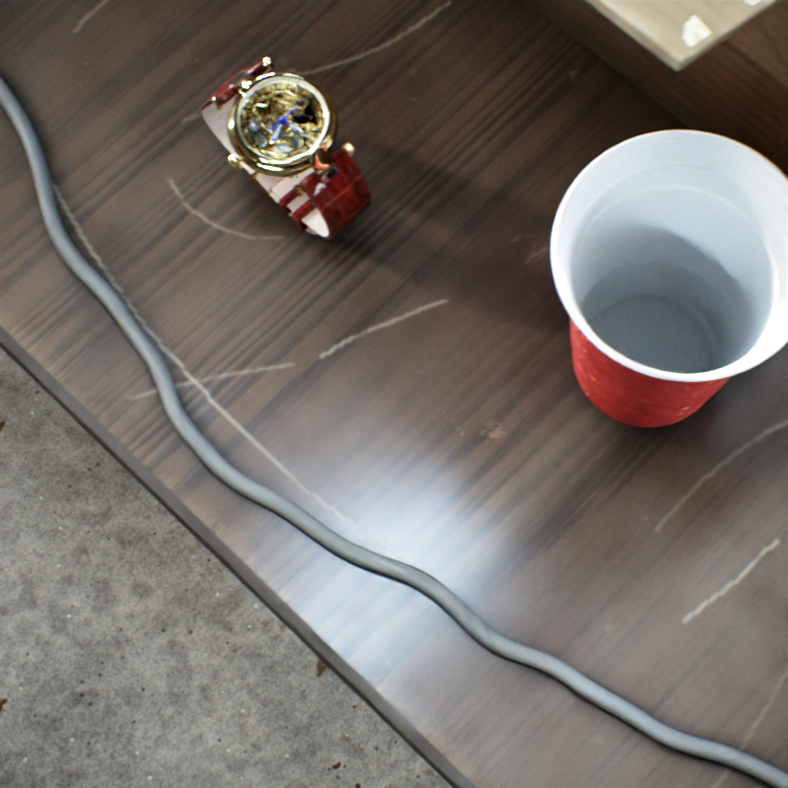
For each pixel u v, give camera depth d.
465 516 0.660
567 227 0.581
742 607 0.649
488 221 0.691
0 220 0.694
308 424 0.670
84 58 0.713
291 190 0.683
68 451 1.437
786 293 0.583
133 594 1.405
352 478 0.664
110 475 1.431
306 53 0.712
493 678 0.643
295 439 0.669
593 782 0.633
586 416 0.670
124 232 0.692
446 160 0.699
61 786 1.365
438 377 0.674
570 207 0.578
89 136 0.704
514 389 0.673
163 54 0.713
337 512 0.661
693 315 0.675
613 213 0.610
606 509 0.660
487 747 0.637
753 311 0.622
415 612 0.650
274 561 0.656
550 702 0.641
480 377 0.674
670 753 0.635
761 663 0.643
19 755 1.372
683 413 0.647
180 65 0.712
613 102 0.705
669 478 0.663
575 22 0.700
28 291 0.686
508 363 0.676
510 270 0.686
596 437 0.667
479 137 0.701
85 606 1.403
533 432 0.668
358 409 0.671
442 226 0.691
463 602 0.647
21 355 0.679
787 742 0.636
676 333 0.676
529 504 0.661
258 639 1.394
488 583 0.653
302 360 0.677
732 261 0.628
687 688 0.641
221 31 0.716
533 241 0.689
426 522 0.659
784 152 0.660
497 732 0.638
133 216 0.694
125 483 1.429
